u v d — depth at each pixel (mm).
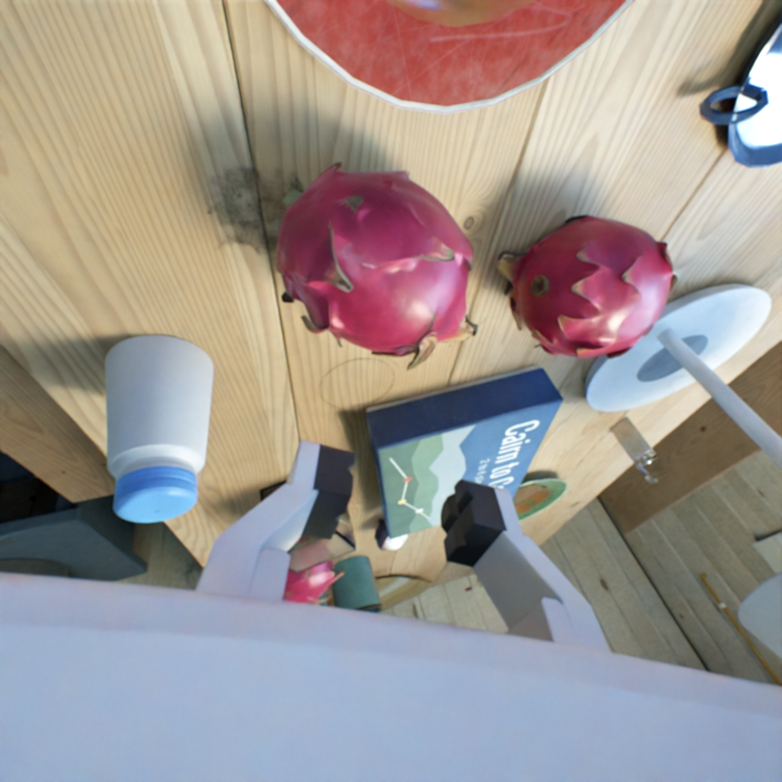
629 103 252
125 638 56
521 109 235
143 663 55
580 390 517
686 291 416
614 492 1439
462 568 1138
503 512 114
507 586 109
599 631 95
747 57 255
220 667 57
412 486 473
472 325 253
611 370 464
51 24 167
